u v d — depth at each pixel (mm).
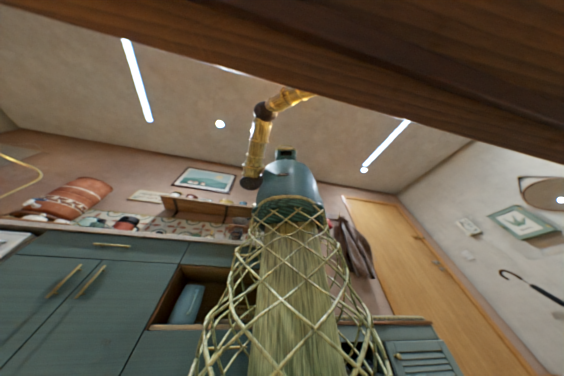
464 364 1169
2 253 713
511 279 1544
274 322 578
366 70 228
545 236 1434
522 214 1538
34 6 180
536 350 1335
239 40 203
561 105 206
